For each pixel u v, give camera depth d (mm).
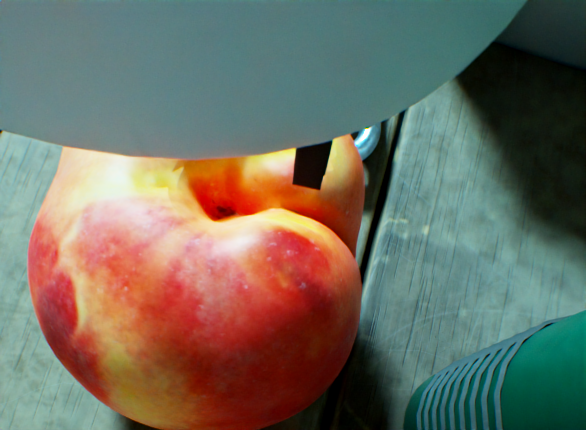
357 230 140
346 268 121
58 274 112
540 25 200
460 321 194
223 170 121
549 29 201
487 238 201
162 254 107
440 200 203
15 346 179
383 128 206
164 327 108
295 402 127
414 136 207
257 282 107
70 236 111
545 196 207
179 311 107
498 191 205
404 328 192
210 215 125
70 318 113
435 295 195
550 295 199
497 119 211
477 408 130
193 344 109
